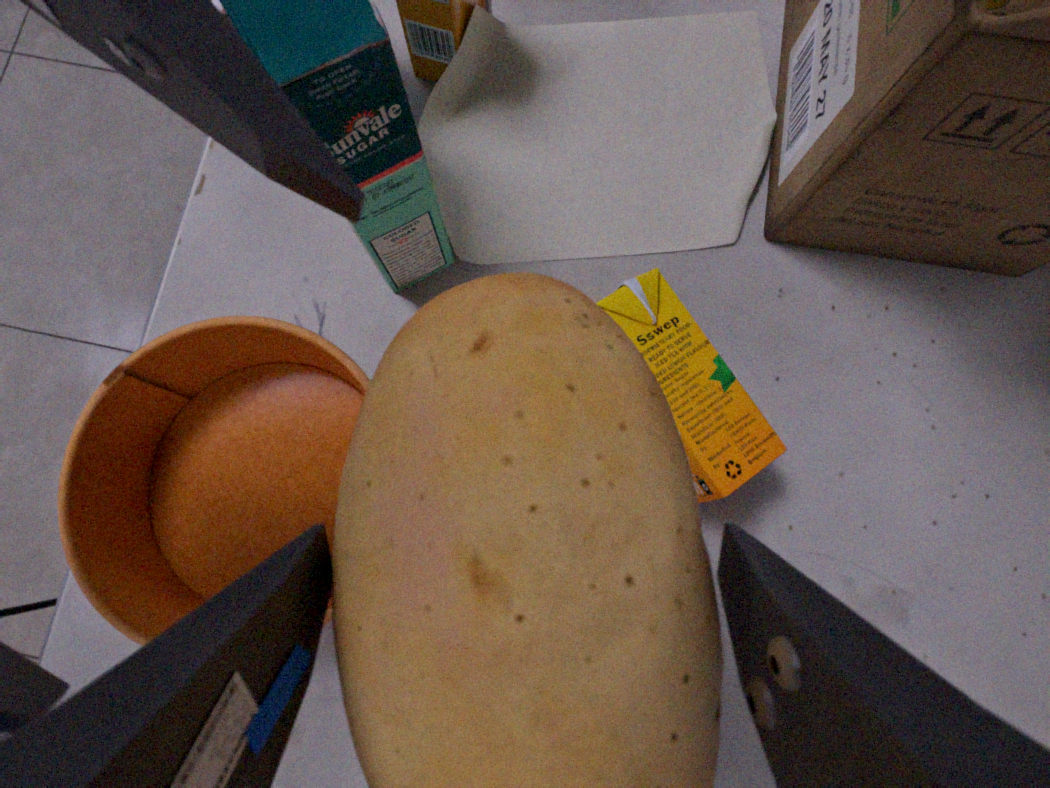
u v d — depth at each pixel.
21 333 1.276
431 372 0.085
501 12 0.378
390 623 0.077
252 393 0.330
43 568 1.198
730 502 0.328
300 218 0.356
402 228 0.282
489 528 0.076
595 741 0.072
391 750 0.077
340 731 0.310
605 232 0.353
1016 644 0.316
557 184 0.358
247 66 0.079
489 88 0.368
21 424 1.245
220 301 0.348
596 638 0.074
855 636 0.066
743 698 0.312
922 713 0.056
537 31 0.375
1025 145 0.240
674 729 0.077
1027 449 0.332
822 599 0.073
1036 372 0.340
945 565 0.323
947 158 0.255
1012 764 0.051
